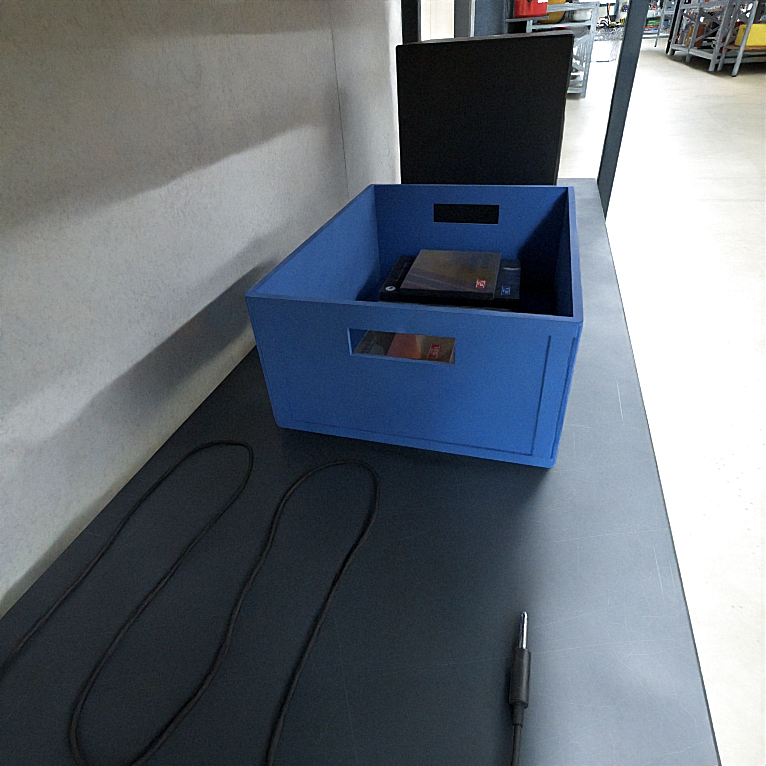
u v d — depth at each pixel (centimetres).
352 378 48.3
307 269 56.7
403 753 30.3
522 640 34.6
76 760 30.7
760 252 131.4
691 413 81.0
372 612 37.8
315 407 52.0
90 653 36.6
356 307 43.0
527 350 41.1
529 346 40.9
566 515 44.1
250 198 75.4
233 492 48.7
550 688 32.8
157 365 60.2
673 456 73.4
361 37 110.4
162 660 35.8
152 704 33.5
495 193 71.6
